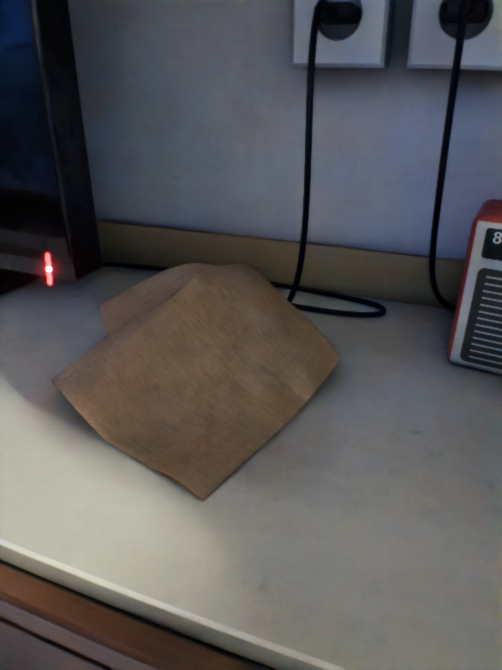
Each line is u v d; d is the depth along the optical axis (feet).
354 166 1.635
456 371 1.332
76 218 1.408
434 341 1.480
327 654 0.682
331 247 1.741
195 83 1.698
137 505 0.927
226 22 1.575
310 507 0.921
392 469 1.007
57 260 1.455
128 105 1.820
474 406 1.192
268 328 1.247
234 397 1.178
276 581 0.785
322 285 1.816
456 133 1.485
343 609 0.742
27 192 1.389
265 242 1.822
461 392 1.245
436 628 0.711
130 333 1.195
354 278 1.761
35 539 0.856
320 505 0.925
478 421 1.141
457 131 1.481
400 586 0.774
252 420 1.131
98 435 1.106
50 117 1.257
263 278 1.310
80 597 0.800
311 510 0.915
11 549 0.845
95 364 1.170
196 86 1.702
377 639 0.699
